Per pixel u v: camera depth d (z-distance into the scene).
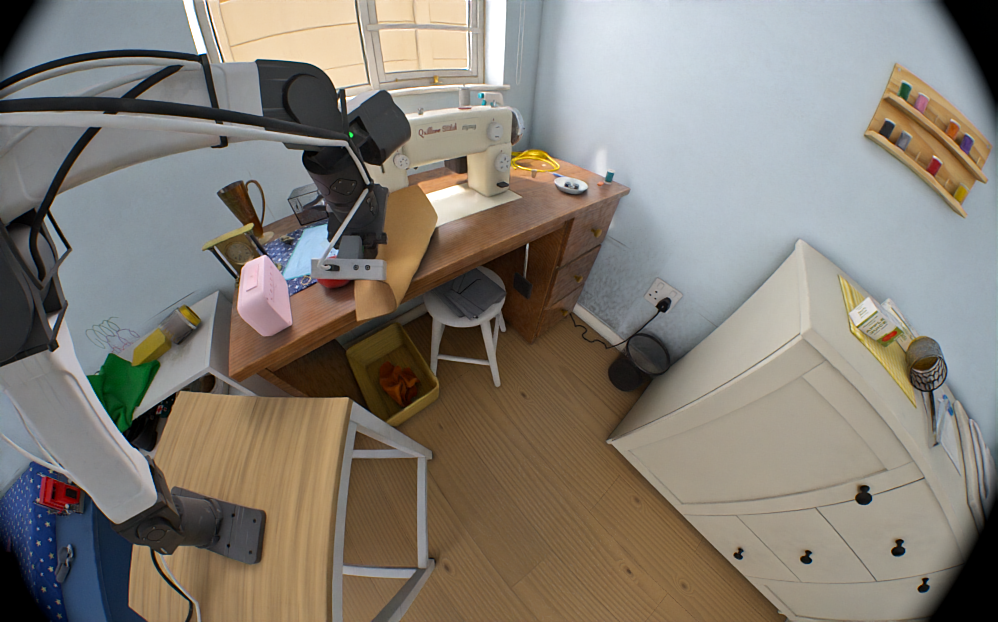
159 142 0.074
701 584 0.474
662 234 0.754
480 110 0.451
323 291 0.377
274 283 0.321
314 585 0.161
